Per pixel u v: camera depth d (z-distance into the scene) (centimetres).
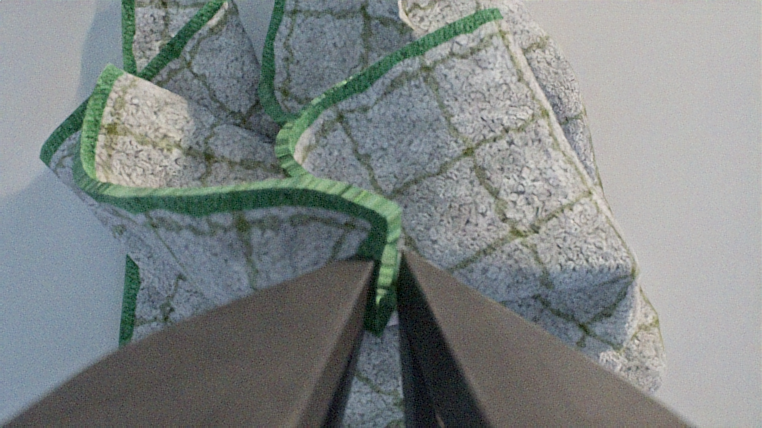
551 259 14.7
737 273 20.9
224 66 17.5
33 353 18.0
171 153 15.7
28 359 18.0
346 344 7.5
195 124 16.2
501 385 5.6
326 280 8.3
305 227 10.7
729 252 20.9
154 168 15.5
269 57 16.6
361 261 9.6
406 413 9.0
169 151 15.7
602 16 20.4
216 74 17.6
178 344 5.5
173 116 16.0
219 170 16.1
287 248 11.1
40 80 18.1
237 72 17.5
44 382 18.0
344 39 15.8
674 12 20.8
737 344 20.8
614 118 20.4
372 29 15.3
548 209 15.0
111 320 18.3
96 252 18.3
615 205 20.4
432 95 15.0
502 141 15.4
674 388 20.5
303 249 10.8
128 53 18.1
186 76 17.7
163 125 15.8
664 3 20.7
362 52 15.6
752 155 21.0
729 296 20.8
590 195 15.8
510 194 15.1
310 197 10.3
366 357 16.3
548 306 16.9
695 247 20.7
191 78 17.7
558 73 17.6
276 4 16.9
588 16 20.4
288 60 16.5
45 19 18.2
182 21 18.3
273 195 10.6
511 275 14.7
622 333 16.2
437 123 15.2
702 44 20.9
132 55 18.1
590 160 18.8
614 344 16.3
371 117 14.9
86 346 18.2
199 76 17.6
